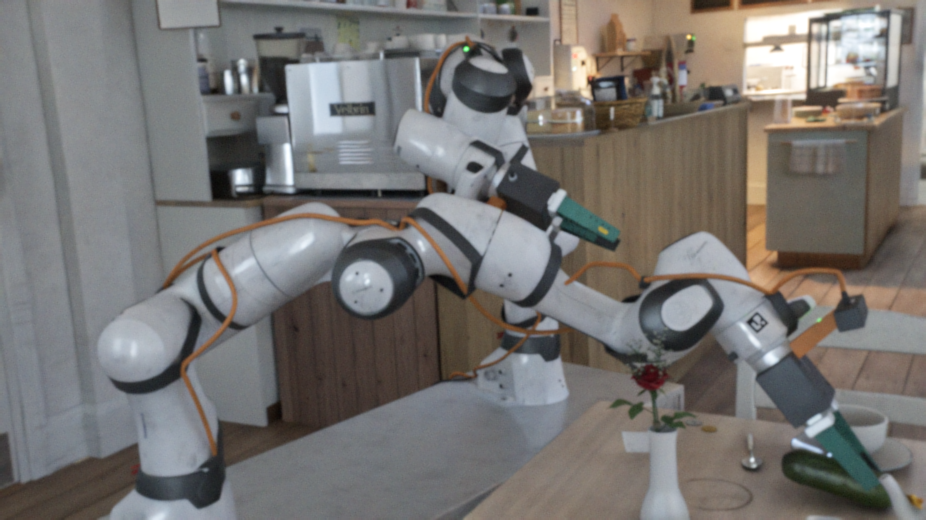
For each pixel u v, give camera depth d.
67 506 3.270
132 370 1.276
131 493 1.449
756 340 1.271
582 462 1.459
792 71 12.214
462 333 3.462
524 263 1.260
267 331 3.886
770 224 6.381
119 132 3.777
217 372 3.962
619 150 3.442
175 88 3.776
